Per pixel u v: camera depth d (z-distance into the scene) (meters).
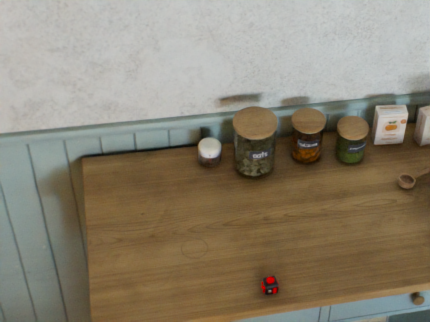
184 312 1.925
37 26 1.973
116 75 2.123
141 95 2.186
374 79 2.346
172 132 2.290
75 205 2.396
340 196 2.230
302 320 2.088
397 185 2.277
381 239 2.133
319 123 2.232
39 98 2.116
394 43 2.272
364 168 2.314
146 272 1.998
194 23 2.071
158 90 2.188
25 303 2.633
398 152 2.373
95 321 1.889
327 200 2.215
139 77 2.144
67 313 2.717
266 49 2.180
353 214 2.187
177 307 1.933
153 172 2.237
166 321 1.904
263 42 2.162
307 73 2.271
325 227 2.146
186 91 2.212
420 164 2.345
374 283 2.030
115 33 2.036
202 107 2.264
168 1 2.010
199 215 2.140
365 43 2.247
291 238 2.110
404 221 2.184
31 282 2.572
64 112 2.164
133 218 2.115
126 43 2.064
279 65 2.228
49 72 2.069
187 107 2.251
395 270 2.064
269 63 2.215
